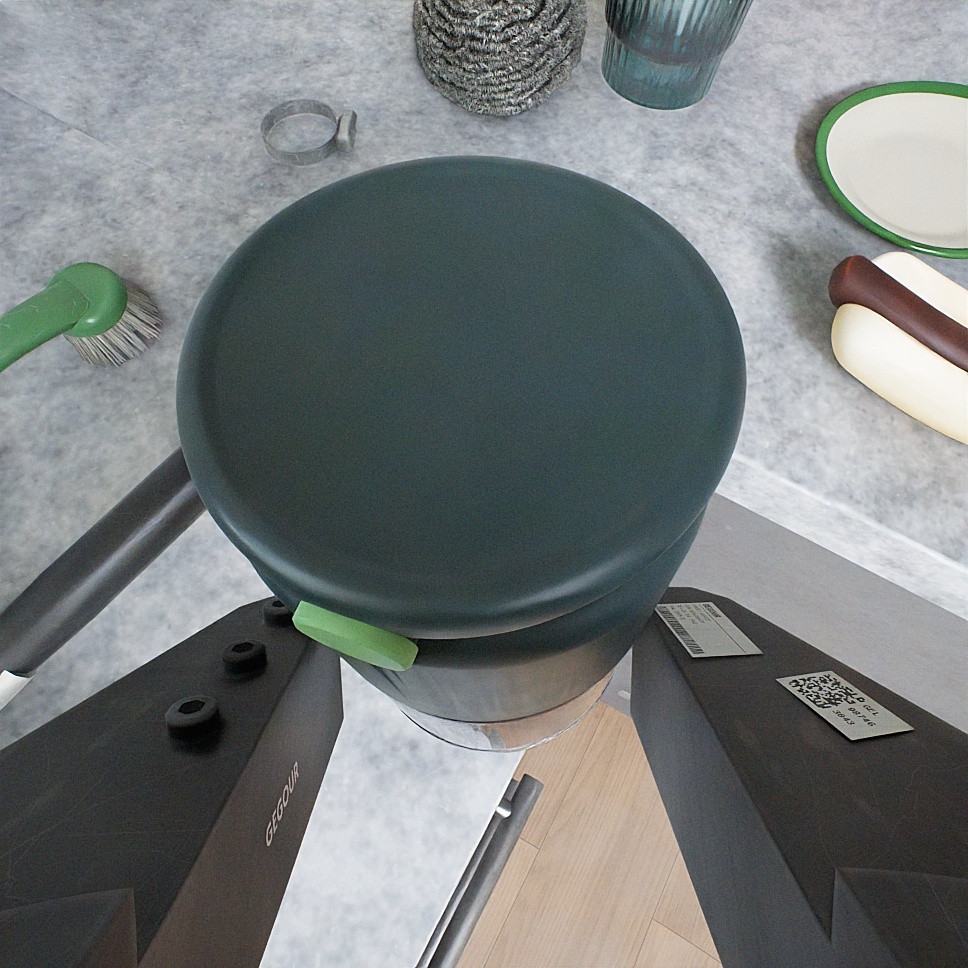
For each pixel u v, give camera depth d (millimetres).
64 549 284
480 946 1003
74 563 216
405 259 76
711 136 403
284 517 63
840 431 327
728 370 67
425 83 408
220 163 374
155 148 376
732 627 107
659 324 71
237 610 116
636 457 64
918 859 63
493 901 1027
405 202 80
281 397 69
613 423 66
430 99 403
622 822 1079
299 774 98
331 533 62
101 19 412
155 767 76
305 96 398
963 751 78
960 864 63
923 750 78
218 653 102
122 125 381
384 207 80
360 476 65
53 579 215
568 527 61
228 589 281
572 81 416
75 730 83
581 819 1078
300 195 368
